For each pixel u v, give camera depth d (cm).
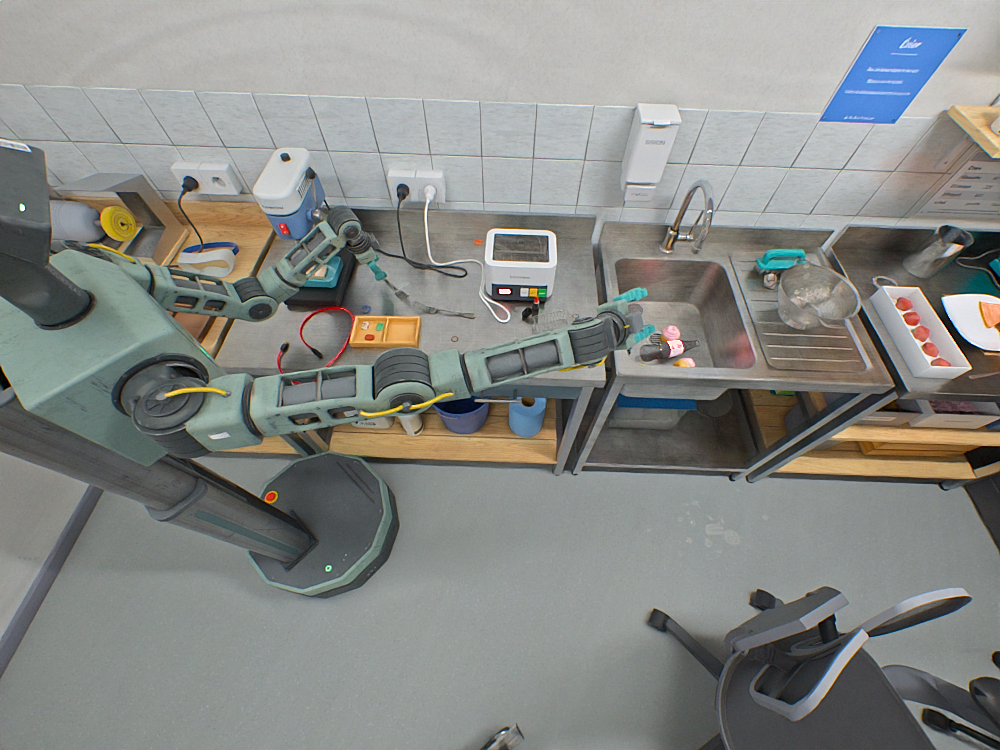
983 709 100.5
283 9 95.5
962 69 101.0
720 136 115.9
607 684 152.0
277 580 144.4
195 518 97.9
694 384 118.5
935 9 91.8
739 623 162.9
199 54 103.6
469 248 141.7
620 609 164.7
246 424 61.7
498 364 67.5
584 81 105.9
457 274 135.1
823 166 122.2
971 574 173.8
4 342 59.3
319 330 122.1
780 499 189.0
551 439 184.7
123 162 128.3
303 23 97.6
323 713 146.1
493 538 177.9
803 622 97.4
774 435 187.1
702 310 152.6
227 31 99.4
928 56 98.7
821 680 79.0
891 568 174.5
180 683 149.9
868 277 137.8
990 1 90.3
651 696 150.3
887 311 126.1
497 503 185.8
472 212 137.8
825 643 108.5
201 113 115.2
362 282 132.5
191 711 145.8
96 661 152.8
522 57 101.9
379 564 164.3
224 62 104.9
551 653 156.6
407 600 165.0
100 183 116.4
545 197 133.8
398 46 100.8
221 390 60.4
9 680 149.4
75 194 138.6
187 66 105.9
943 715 144.4
